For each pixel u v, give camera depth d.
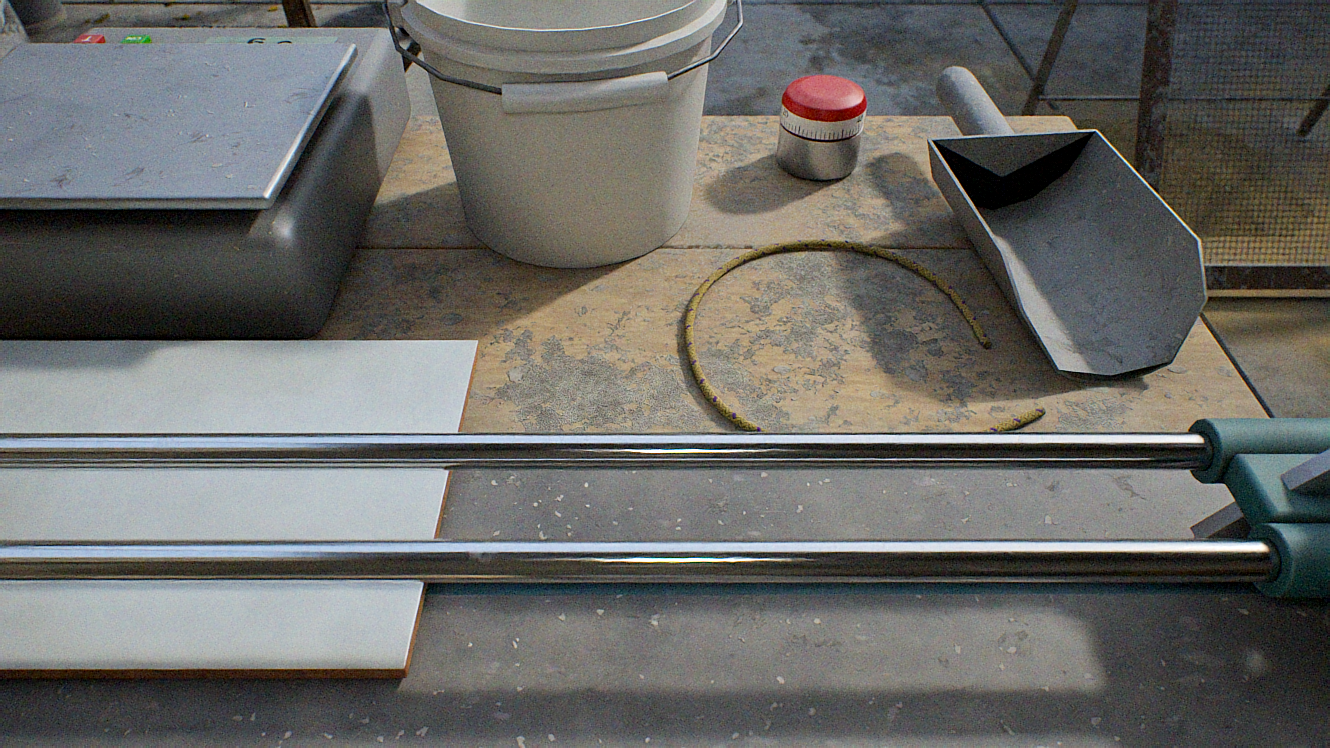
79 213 0.510
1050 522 0.422
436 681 0.363
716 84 2.355
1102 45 2.539
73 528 0.409
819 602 0.390
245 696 0.359
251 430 0.454
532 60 0.497
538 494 0.434
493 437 0.387
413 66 2.431
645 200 0.590
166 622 0.373
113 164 0.506
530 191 0.569
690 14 0.524
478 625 0.382
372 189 0.642
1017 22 2.656
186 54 0.612
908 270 0.613
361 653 0.362
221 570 0.342
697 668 0.368
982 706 0.356
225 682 0.363
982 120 0.653
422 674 0.366
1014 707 0.356
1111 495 0.434
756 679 0.364
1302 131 2.123
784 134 0.688
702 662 0.370
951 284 0.602
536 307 0.583
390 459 0.384
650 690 0.361
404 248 0.635
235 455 0.383
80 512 0.415
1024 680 0.364
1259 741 0.346
